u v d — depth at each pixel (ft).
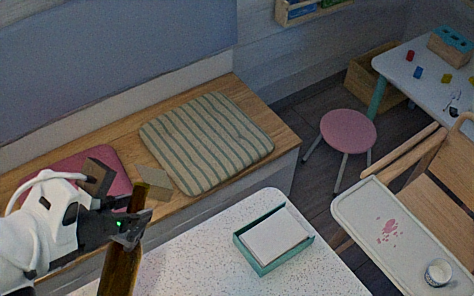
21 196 3.957
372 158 6.516
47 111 4.034
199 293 2.563
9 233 1.257
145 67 4.486
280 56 6.203
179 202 4.153
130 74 4.420
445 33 5.654
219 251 2.776
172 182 4.318
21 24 3.319
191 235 2.852
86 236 1.590
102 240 1.696
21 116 3.863
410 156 3.336
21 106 3.797
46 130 4.310
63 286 3.856
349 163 6.435
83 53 3.899
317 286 2.615
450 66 5.654
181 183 4.192
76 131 4.603
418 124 7.083
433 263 2.549
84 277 3.982
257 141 4.561
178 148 4.451
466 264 3.305
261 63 6.046
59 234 1.415
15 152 4.212
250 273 2.672
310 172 6.295
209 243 2.815
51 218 1.418
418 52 5.836
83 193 1.650
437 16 7.161
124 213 1.876
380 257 2.636
